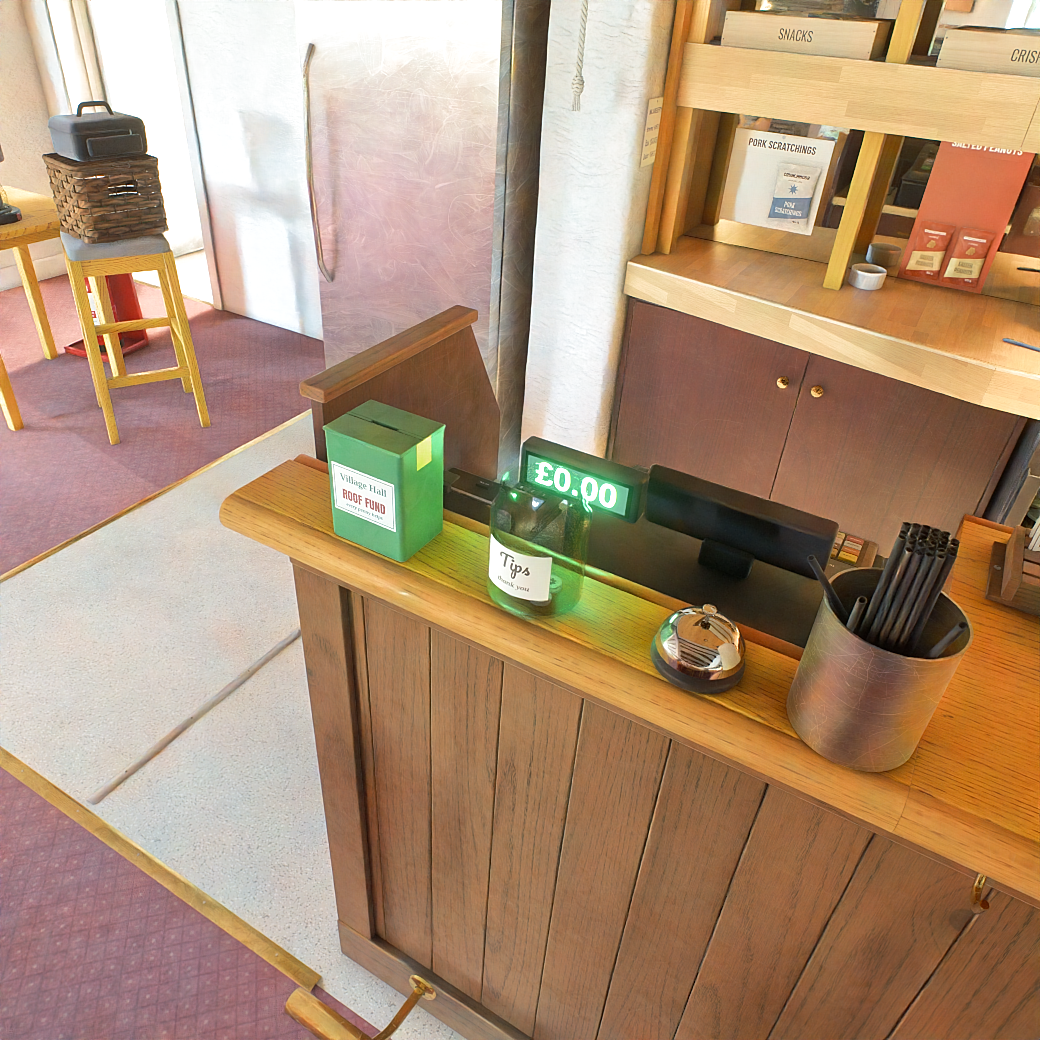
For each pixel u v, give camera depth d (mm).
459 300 2447
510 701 956
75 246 2761
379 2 2125
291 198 3730
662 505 919
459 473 1188
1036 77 1715
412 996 1422
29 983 1504
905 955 821
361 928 1478
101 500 2804
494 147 2153
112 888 1663
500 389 2637
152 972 1531
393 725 1116
